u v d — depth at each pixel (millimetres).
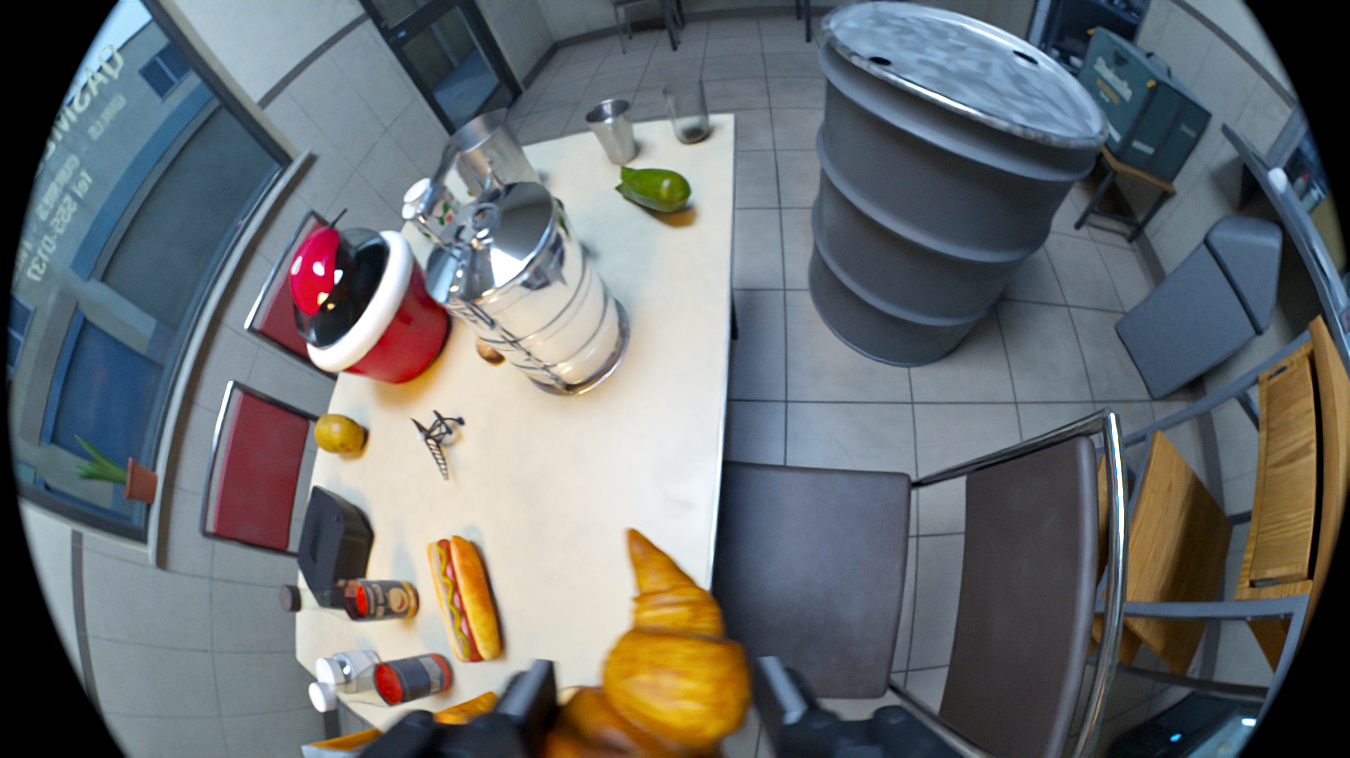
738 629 566
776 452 1127
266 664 695
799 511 625
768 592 582
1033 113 415
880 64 495
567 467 431
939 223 625
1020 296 1138
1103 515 608
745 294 1350
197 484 630
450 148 255
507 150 513
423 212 226
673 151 612
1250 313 314
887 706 71
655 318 484
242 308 843
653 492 403
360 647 374
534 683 92
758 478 660
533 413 466
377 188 1423
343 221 1269
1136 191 980
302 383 1139
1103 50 614
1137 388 879
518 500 426
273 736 550
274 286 977
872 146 607
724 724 90
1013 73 471
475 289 284
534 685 91
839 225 877
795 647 535
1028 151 403
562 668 341
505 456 451
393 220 1562
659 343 470
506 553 403
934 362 1118
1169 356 716
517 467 442
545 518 412
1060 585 226
